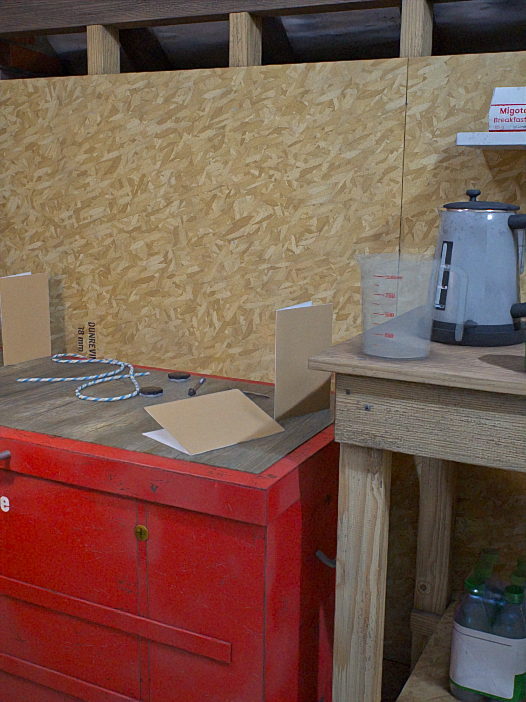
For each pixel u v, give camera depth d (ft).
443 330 4.266
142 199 6.533
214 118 6.118
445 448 3.726
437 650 5.138
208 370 6.543
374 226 5.712
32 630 4.878
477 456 3.666
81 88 6.604
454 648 4.621
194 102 6.169
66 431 4.725
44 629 4.830
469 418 3.651
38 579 4.778
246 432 4.661
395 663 6.238
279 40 6.928
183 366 6.644
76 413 5.088
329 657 5.047
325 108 5.718
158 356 6.738
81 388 5.645
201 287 6.433
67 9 6.573
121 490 4.322
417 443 3.783
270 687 4.248
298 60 7.259
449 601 5.747
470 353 4.040
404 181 5.560
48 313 6.651
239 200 6.147
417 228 5.578
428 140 5.439
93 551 4.543
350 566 4.140
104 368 6.302
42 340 6.631
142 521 4.347
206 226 6.315
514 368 3.725
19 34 6.970
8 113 6.985
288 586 4.328
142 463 4.236
